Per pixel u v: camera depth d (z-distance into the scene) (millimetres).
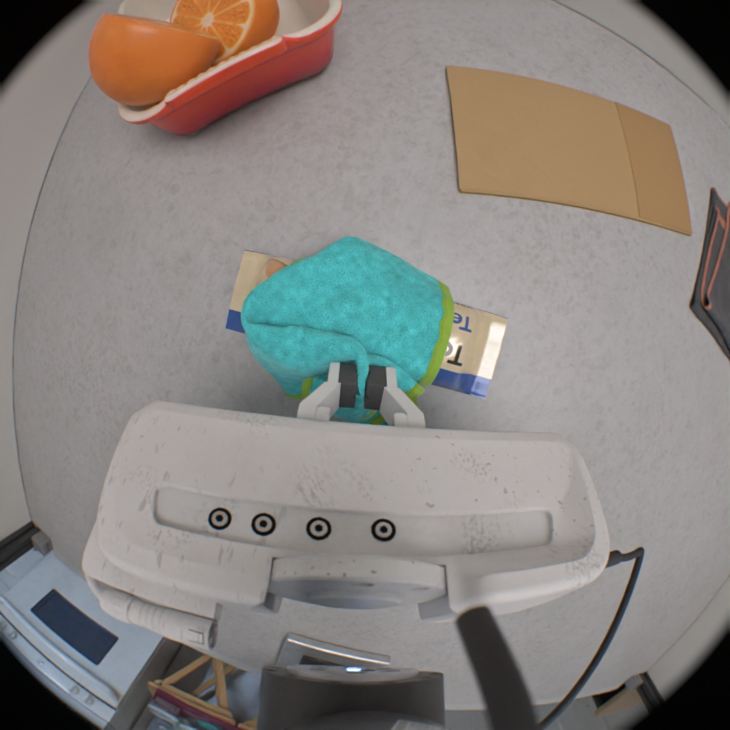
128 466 98
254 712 916
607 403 237
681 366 226
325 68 212
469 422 248
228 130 226
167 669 975
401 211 229
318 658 290
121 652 754
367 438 123
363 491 106
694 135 182
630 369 231
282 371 194
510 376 241
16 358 280
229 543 86
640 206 203
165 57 118
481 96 203
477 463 118
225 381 258
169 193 238
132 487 92
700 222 201
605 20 160
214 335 253
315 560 77
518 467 118
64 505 306
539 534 98
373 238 234
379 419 227
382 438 124
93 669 600
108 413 274
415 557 89
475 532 99
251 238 239
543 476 115
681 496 244
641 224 211
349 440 121
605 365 233
